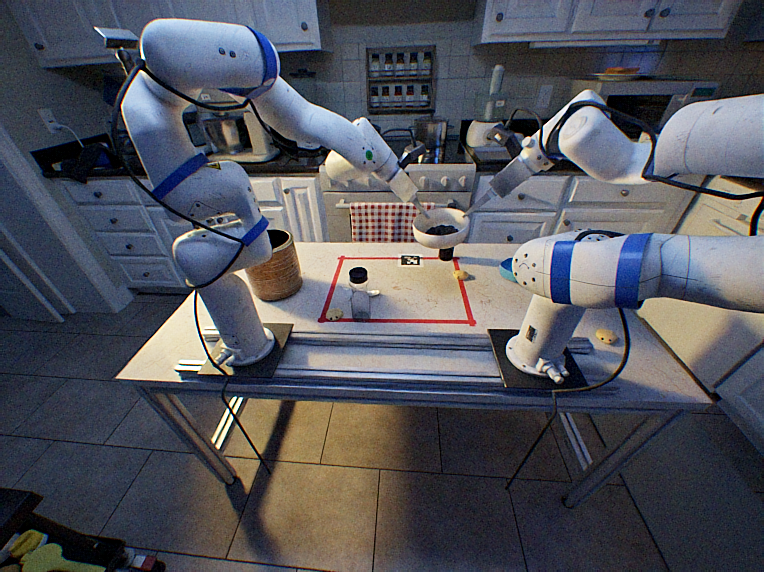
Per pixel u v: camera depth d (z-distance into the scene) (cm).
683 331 146.7
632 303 36.6
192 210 51.3
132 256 192.7
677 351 152.1
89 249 186.3
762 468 114.9
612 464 84.3
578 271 40.4
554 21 128.4
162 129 46.1
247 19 136.7
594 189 142.2
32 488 117.8
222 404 146.4
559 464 119.7
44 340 185.7
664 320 157.9
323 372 68.3
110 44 64.2
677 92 130.8
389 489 114.9
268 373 67.8
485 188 146.5
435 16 154.2
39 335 189.5
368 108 177.4
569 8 125.3
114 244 186.5
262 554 100.2
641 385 66.2
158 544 102.9
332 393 69.5
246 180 54.1
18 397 152.4
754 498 106.4
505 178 65.2
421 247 119.0
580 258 40.0
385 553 99.5
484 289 96.0
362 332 78.1
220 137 147.7
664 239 38.0
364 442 129.6
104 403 148.5
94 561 82.5
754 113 30.0
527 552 98.4
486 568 95.6
